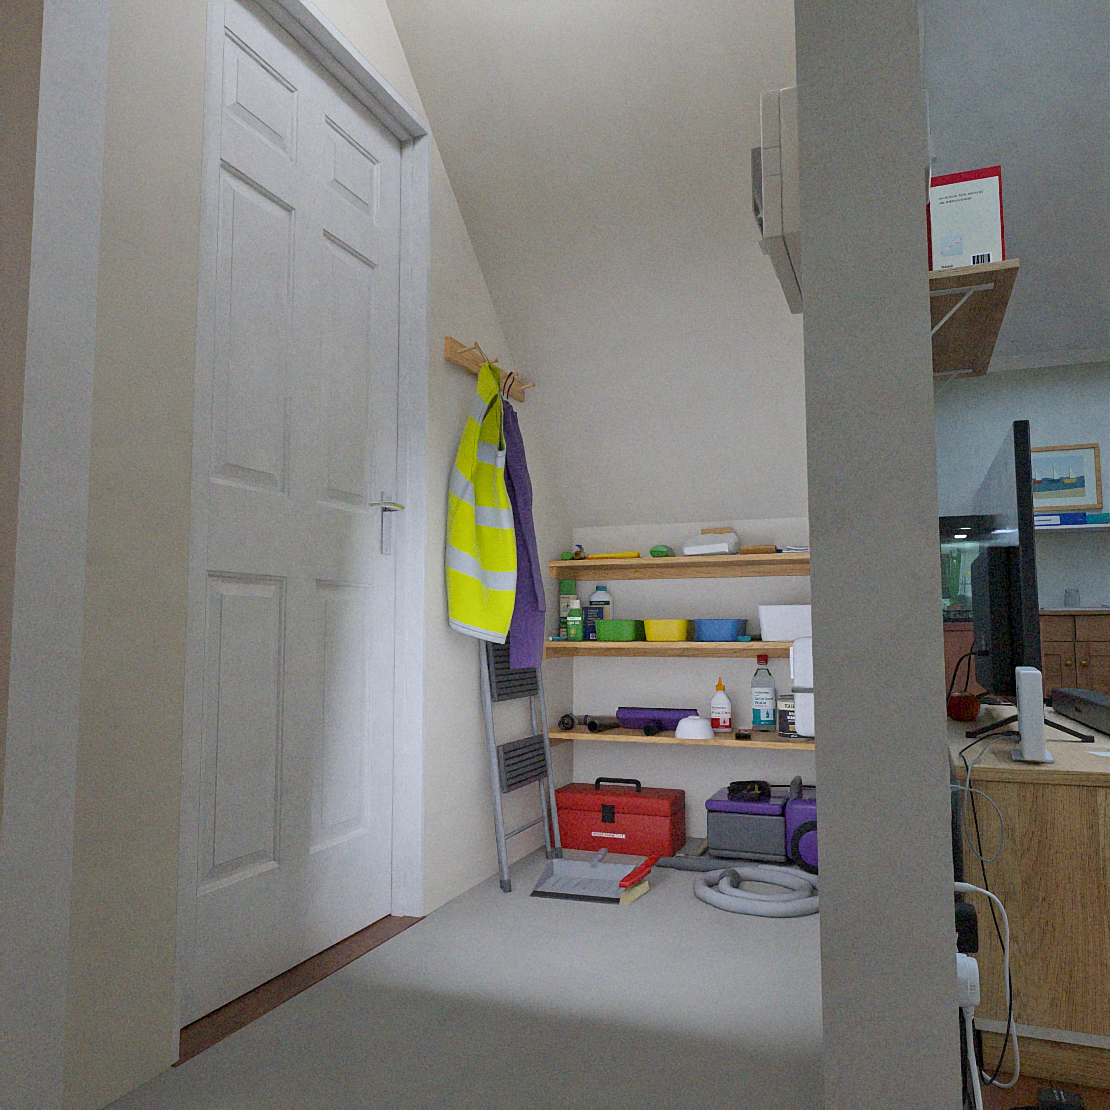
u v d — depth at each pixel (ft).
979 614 7.002
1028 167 10.722
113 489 4.434
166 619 4.722
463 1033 5.022
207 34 5.160
